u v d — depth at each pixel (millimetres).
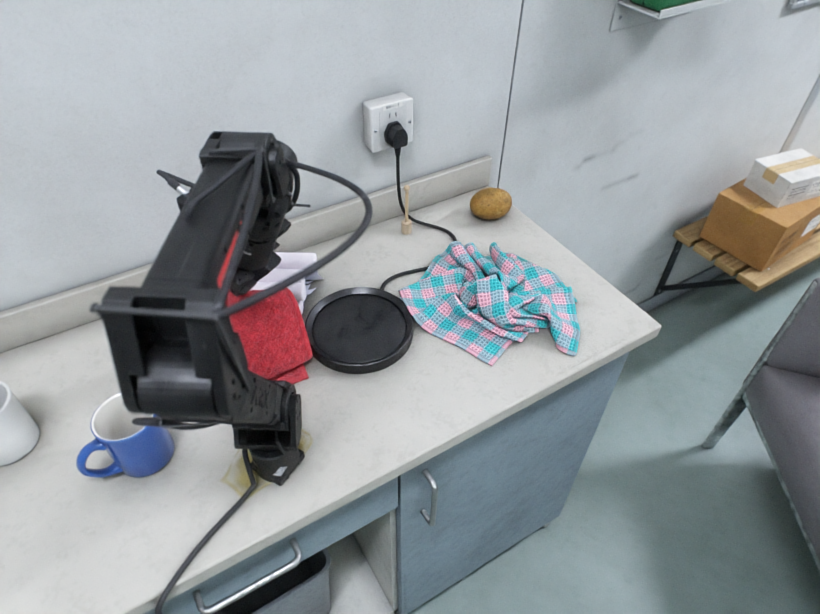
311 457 799
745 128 1774
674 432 1857
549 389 901
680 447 1818
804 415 1380
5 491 758
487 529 1285
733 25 1424
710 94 1558
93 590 672
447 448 838
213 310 408
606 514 1658
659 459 1787
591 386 1073
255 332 825
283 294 847
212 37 815
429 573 1261
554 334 943
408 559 1134
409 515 998
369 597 1381
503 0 1030
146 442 732
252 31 838
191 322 420
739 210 1730
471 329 971
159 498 754
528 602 1486
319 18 878
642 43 1291
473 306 988
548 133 1313
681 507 1675
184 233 481
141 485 766
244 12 817
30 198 821
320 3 864
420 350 941
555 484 1345
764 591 1511
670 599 1495
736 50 1496
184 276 444
